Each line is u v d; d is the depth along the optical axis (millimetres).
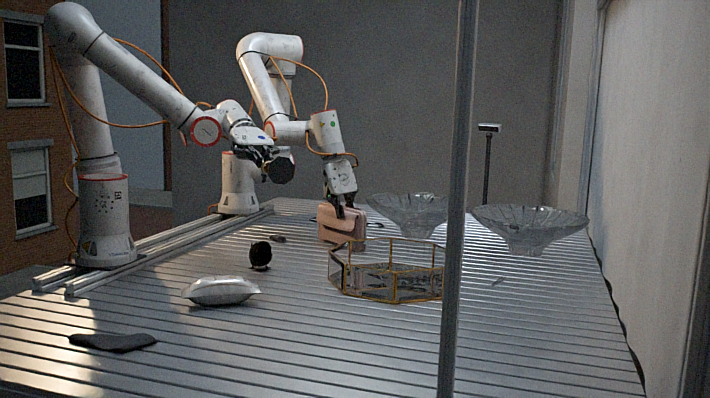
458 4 4487
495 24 4437
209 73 5137
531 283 1548
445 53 4570
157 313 1258
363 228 1793
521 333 1215
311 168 5018
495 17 4430
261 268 1609
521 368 1056
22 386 939
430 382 994
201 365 1028
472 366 1059
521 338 1189
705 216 622
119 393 923
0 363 1008
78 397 908
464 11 681
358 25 4719
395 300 1361
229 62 5070
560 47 3601
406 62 4662
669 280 895
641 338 1097
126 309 1274
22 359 1024
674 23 1027
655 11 1190
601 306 1389
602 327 1260
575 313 1343
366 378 1001
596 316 1331
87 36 1379
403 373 1024
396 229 2121
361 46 4739
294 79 4935
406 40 4635
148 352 1082
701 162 802
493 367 1057
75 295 1337
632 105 1428
